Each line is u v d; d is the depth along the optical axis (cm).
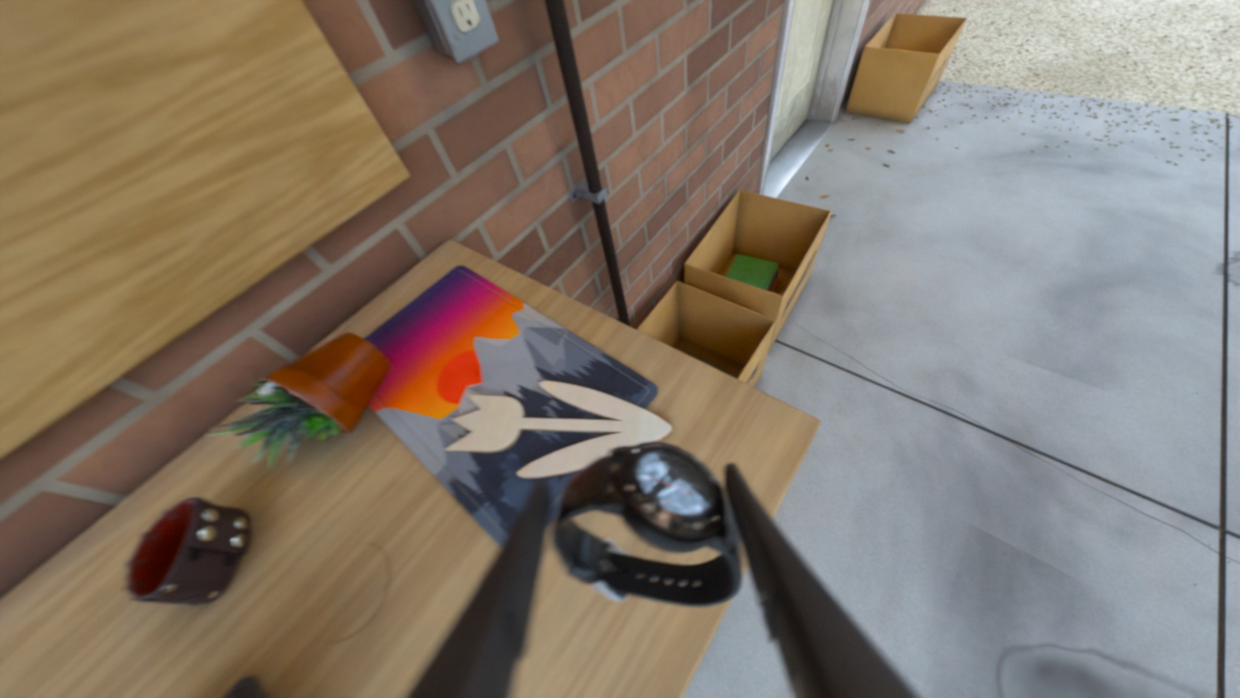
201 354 44.0
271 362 49.9
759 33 112.6
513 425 39.9
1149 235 145.0
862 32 191.3
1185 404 112.0
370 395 42.1
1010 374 123.8
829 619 9.5
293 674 31.1
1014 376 123.3
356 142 45.3
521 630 11.6
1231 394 111.8
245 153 38.5
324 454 41.9
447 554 34.5
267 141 39.4
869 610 96.6
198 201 37.4
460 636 10.1
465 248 57.9
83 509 41.7
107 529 40.6
